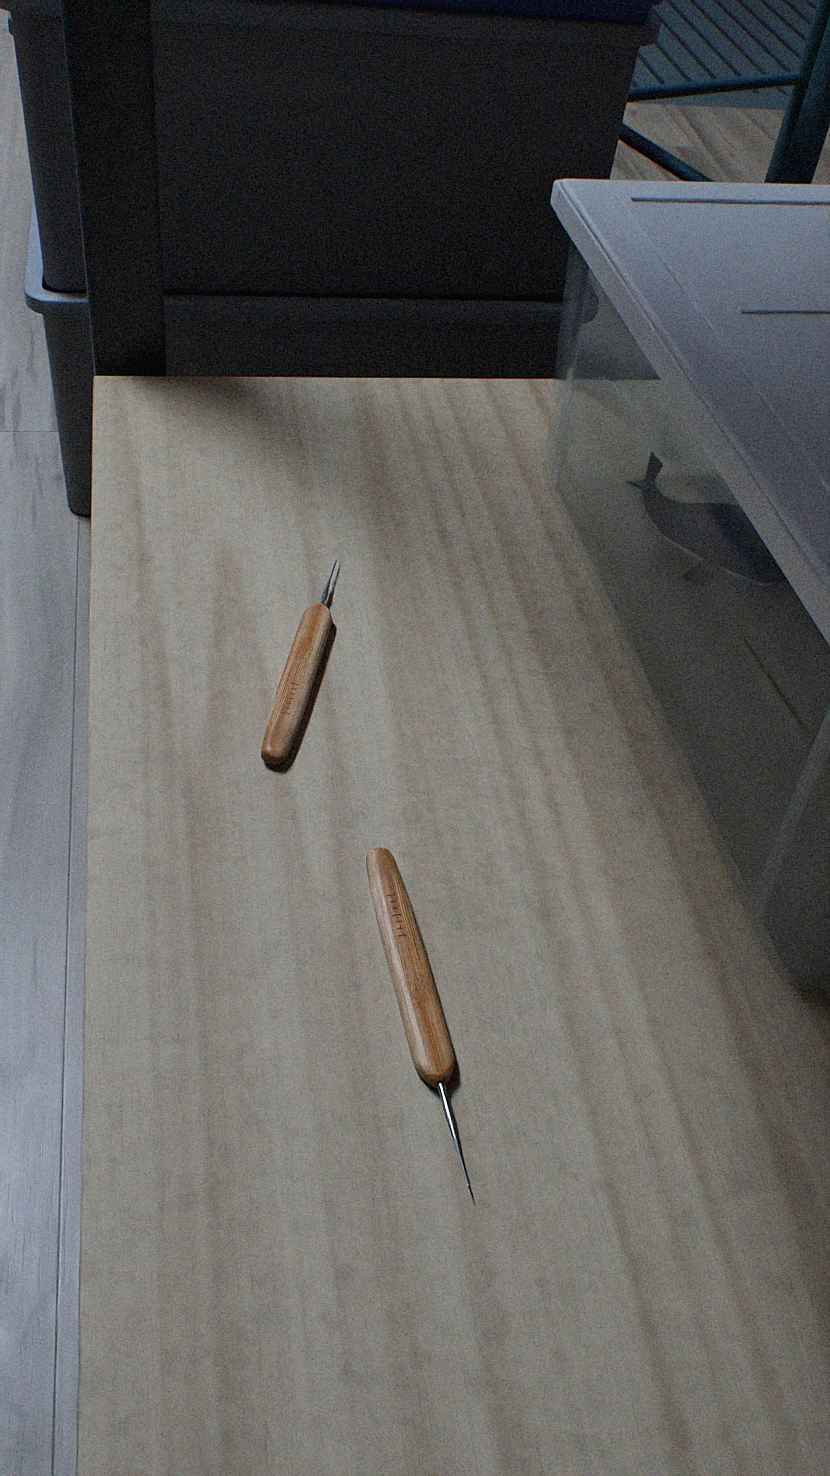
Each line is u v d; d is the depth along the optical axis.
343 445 0.663
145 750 0.497
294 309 0.852
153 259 0.656
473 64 0.769
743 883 0.480
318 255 0.841
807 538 0.383
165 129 0.765
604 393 0.729
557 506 0.644
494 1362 0.350
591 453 0.682
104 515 0.601
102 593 0.561
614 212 0.540
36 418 1.046
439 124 0.792
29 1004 0.663
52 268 0.817
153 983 0.424
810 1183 0.397
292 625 0.559
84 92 0.593
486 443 0.679
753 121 1.724
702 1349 0.358
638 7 0.753
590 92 0.793
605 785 0.509
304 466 0.646
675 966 0.450
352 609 0.571
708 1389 0.351
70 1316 0.557
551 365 0.927
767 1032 0.435
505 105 0.790
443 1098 0.399
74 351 0.860
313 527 0.611
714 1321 0.364
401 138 0.794
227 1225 0.369
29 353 1.116
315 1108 0.398
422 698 0.534
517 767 0.511
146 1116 0.390
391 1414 0.338
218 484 0.628
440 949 0.445
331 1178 0.382
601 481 0.664
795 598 0.610
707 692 0.555
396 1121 0.398
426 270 0.862
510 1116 0.403
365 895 0.458
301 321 0.870
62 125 0.754
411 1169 0.387
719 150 1.635
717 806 0.507
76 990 0.672
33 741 0.793
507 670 0.552
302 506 0.622
